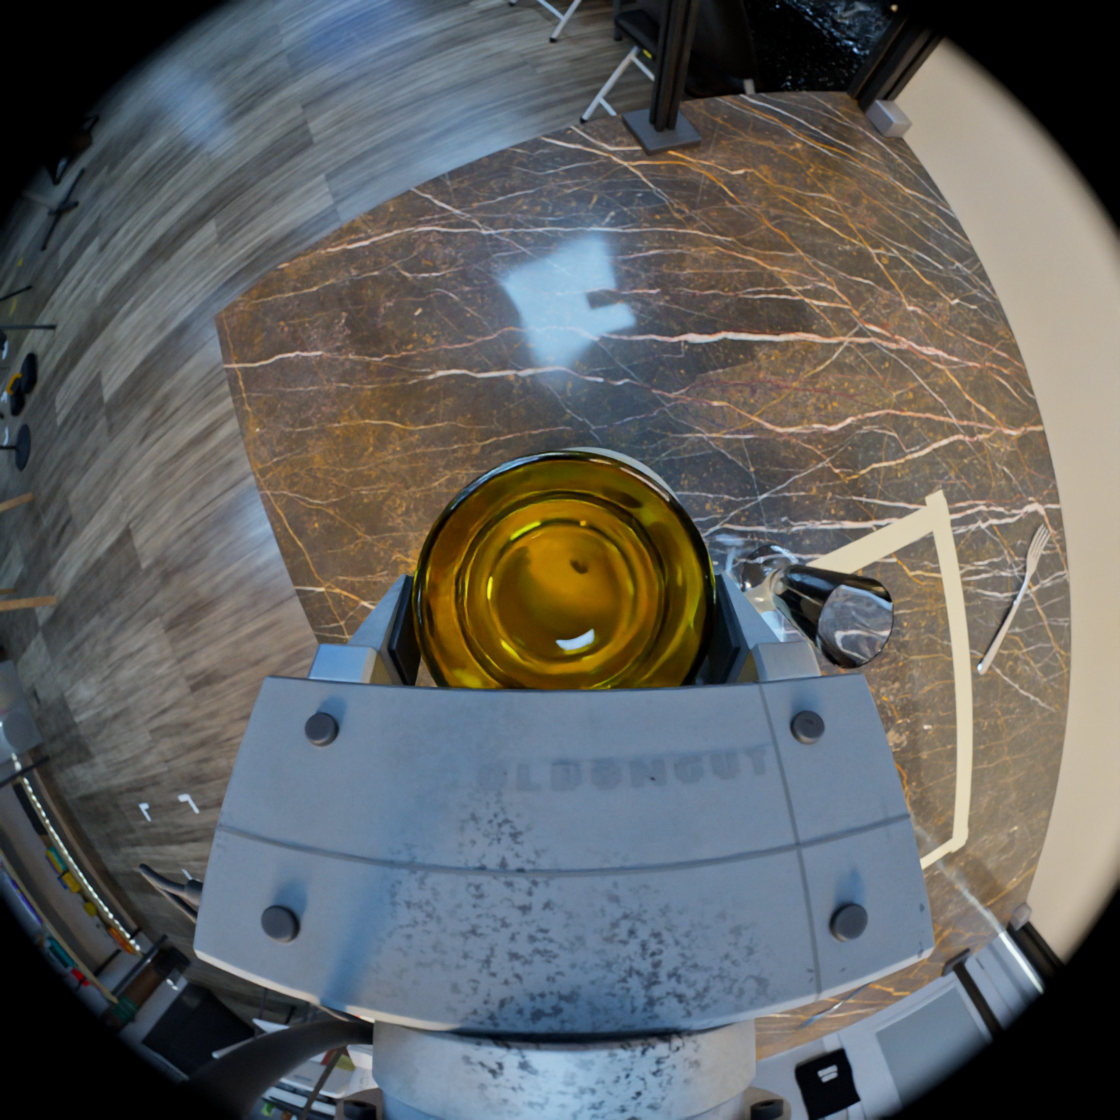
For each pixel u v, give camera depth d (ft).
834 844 0.190
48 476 4.449
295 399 1.357
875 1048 3.358
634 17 1.968
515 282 1.268
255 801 0.209
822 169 1.121
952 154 0.867
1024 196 0.682
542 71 3.364
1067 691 1.266
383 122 3.557
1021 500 1.207
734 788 0.220
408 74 3.432
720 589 0.408
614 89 3.359
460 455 1.344
